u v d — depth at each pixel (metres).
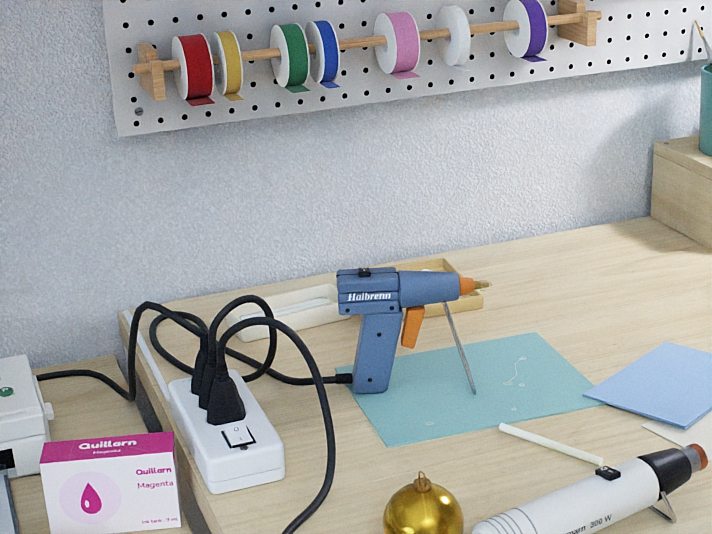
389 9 1.305
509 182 1.478
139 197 1.320
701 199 1.433
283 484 1.000
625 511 0.900
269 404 1.127
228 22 1.248
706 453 1.014
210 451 0.988
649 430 1.055
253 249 1.389
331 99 1.318
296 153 1.367
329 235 1.417
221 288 1.392
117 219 1.319
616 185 1.535
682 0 1.430
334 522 0.946
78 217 1.303
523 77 1.391
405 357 1.201
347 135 1.381
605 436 1.050
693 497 0.957
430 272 1.102
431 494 0.872
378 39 1.255
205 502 0.992
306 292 1.320
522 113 1.451
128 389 1.274
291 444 1.059
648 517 0.935
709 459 1.005
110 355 1.350
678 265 1.395
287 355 1.220
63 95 1.252
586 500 0.886
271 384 1.164
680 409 1.074
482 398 1.118
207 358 1.070
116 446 1.018
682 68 1.509
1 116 1.237
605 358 1.186
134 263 1.344
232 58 1.183
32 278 1.309
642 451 1.025
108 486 1.012
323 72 1.223
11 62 1.222
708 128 1.431
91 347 1.361
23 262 1.299
